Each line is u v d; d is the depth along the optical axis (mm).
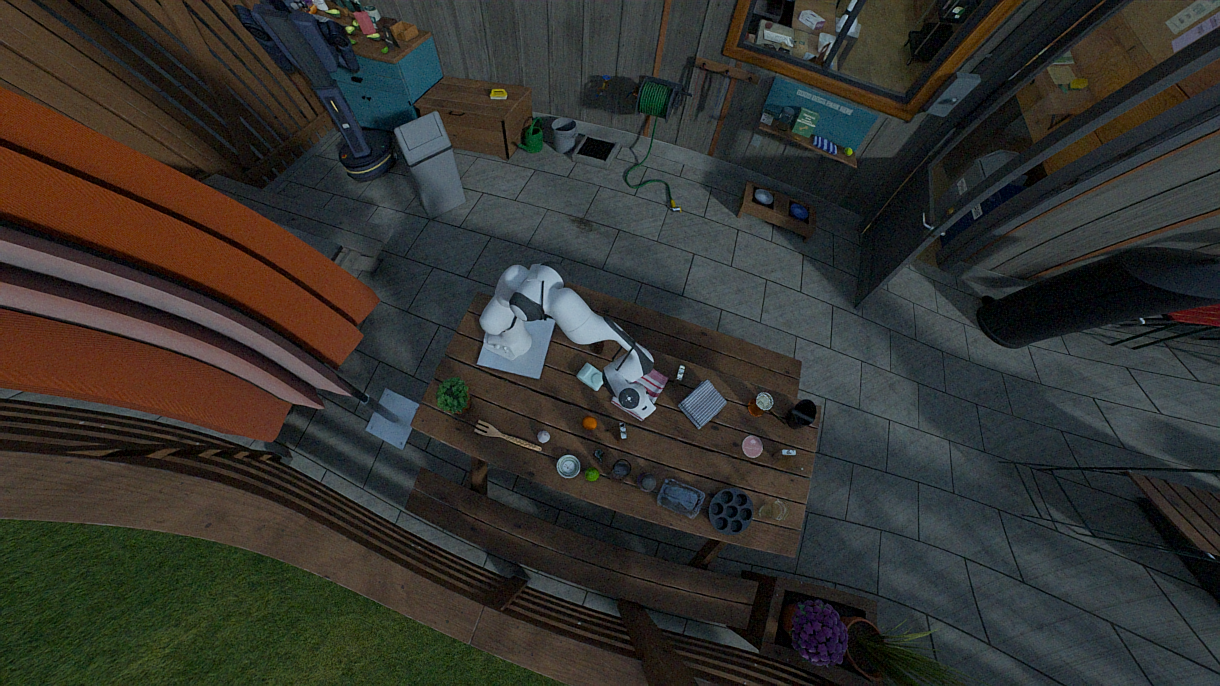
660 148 3503
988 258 3093
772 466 1695
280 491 1519
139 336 878
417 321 2672
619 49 2727
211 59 2605
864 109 2443
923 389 2759
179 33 2513
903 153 2624
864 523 2279
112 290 802
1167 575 2331
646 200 3318
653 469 1658
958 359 2919
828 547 2204
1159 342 3028
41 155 727
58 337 824
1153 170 2396
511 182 3308
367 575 1132
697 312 2880
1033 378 2896
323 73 2395
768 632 1569
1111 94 1544
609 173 3433
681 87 2848
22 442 1503
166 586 1870
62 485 1210
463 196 3097
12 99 694
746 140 3122
